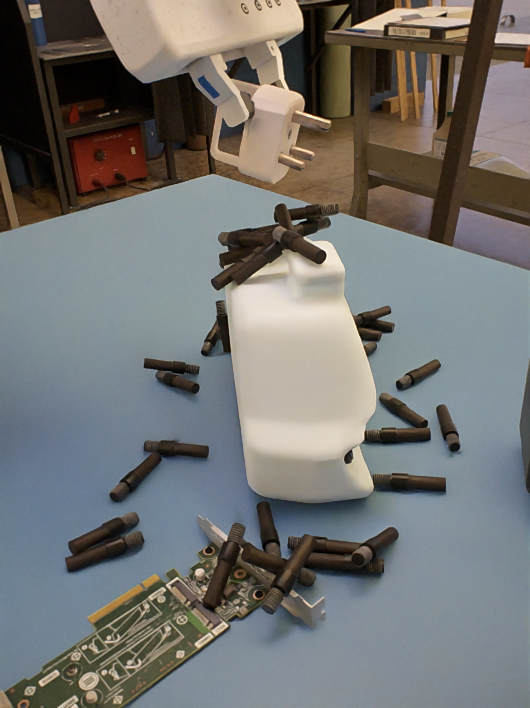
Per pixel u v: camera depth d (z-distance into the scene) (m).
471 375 0.665
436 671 0.401
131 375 0.700
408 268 0.886
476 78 2.108
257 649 0.420
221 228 1.050
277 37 0.543
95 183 3.930
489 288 0.824
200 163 4.434
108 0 0.434
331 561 0.463
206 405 0.647
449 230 2.297
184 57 0.440
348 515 0.513
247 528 0.507
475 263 0.888
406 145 4.536
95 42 3.831
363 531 0.499
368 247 0.954
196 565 0.476
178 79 3.705
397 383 0.648
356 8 4.278
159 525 0.515
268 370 0.479
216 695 0.396
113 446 0.601
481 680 0.395
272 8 0.540
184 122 3.811
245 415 0.497
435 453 0.569
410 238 0.973
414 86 5.074
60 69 4.059
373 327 0.751
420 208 3.482
